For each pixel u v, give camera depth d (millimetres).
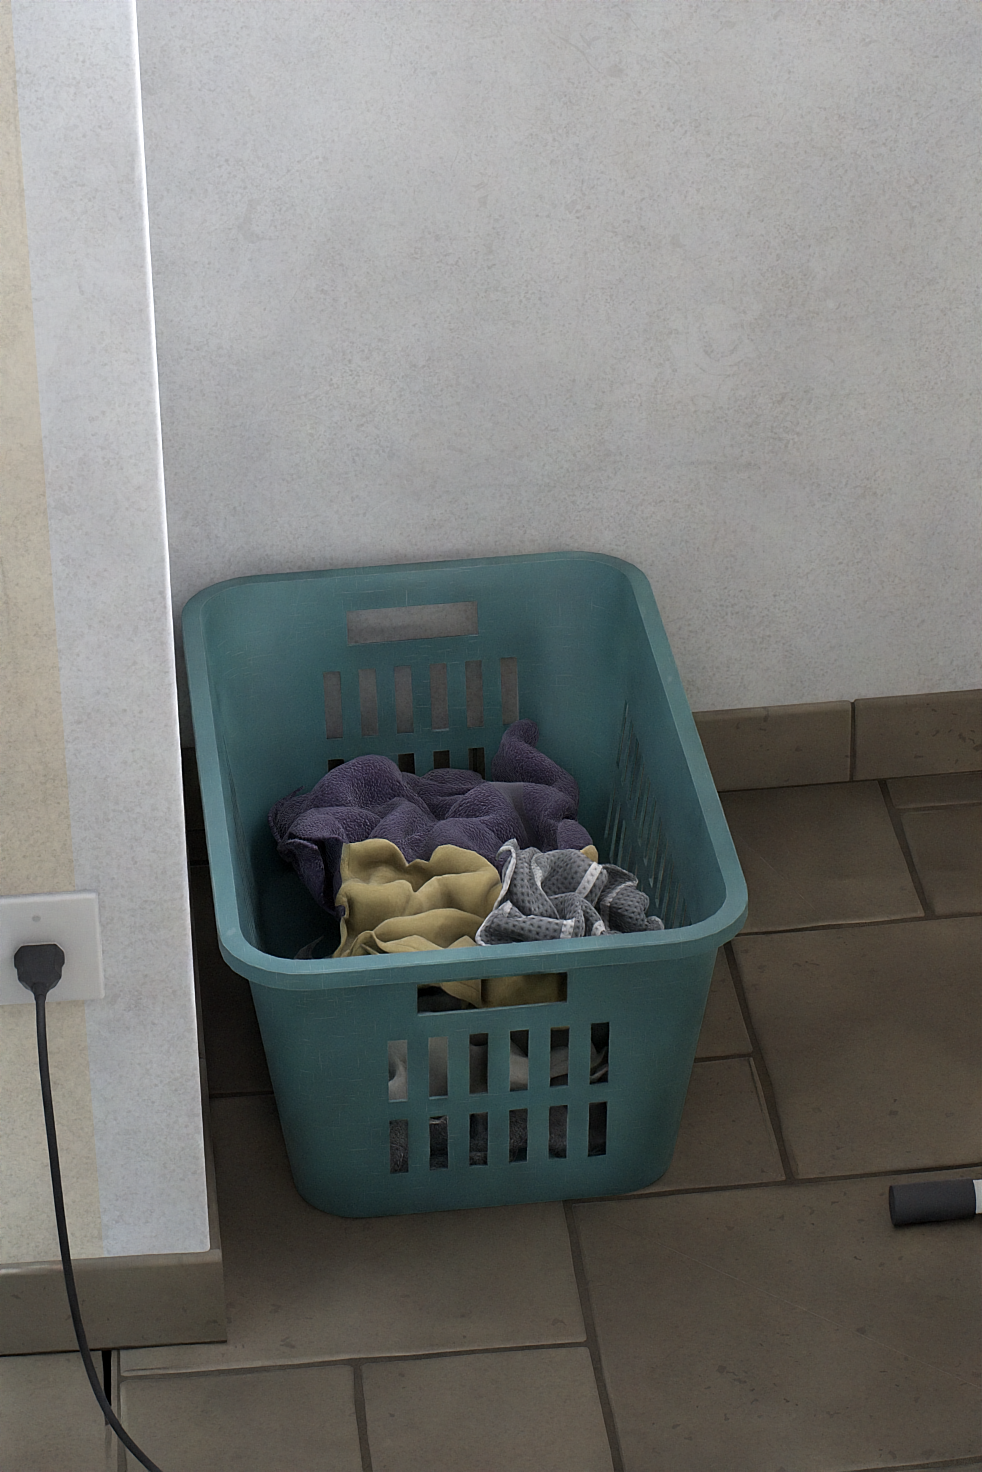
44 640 2780
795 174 3435
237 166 3408
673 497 3553
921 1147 3188
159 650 2785
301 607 3520
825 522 3571
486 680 3550
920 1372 2944
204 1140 3116
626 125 3410
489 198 3431
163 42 3360
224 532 3545
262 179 3413
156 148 3398
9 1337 3009
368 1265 3097
